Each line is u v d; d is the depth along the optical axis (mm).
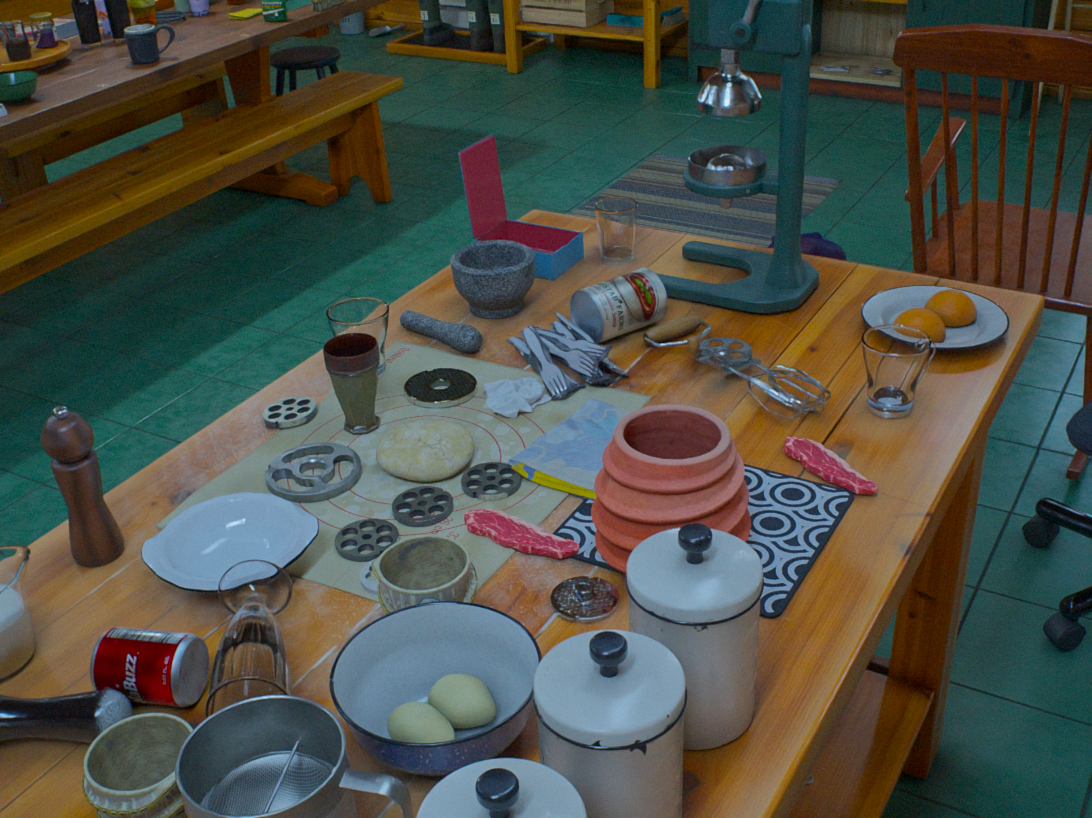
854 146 5179
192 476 1518
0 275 3527
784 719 1120
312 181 4885
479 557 1349
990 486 3001
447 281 1980
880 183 4794
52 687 1199
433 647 1169
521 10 6290
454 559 1253
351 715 1096
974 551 2785
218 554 1363
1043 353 3564
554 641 1227
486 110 5846
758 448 1514
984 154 5031
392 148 5424
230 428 1613
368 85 4654
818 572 1301
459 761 1026
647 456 1237
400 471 1472
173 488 1496
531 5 6325
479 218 2005
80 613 1296
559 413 1606
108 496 1487
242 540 1381
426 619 1161
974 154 2745
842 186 4783
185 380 3660
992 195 4638
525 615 1263
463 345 1743
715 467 1242
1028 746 2274
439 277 1995
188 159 4003
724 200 1849
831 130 5370
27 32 4270
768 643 1209
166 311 4082
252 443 1578
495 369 1717
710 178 1790
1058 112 5464
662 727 911
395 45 6818
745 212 4580
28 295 4249
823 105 5685
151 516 1447
